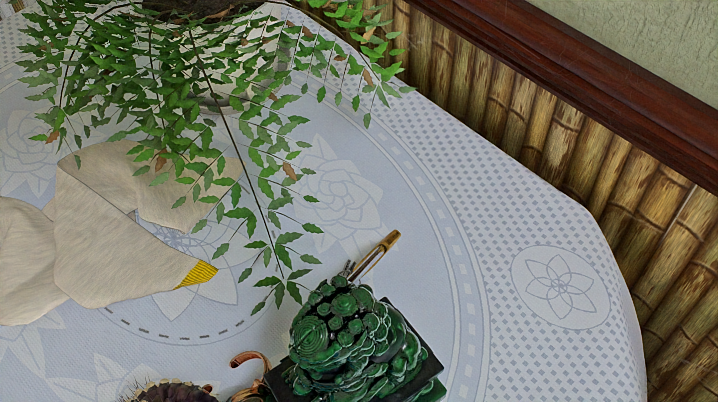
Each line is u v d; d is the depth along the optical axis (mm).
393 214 636
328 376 427
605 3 527
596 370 545
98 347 565
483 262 606
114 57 564
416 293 590
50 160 677
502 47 612
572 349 557
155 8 655
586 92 565
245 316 579
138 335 571
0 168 672
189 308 584
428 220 632
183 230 614
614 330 564
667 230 616
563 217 627
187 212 623
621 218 650
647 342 735
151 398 433
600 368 545
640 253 660
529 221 628
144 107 557
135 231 621
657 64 526
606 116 571
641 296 697
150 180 643
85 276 586
